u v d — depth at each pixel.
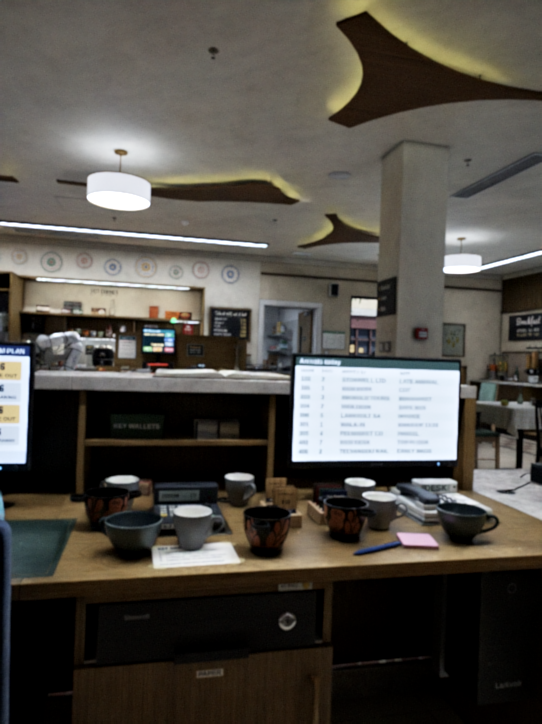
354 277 9.512
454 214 6.173
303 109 3.713
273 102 3.628
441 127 3.916
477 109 3.621
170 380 1.504
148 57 3.132
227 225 7.085
